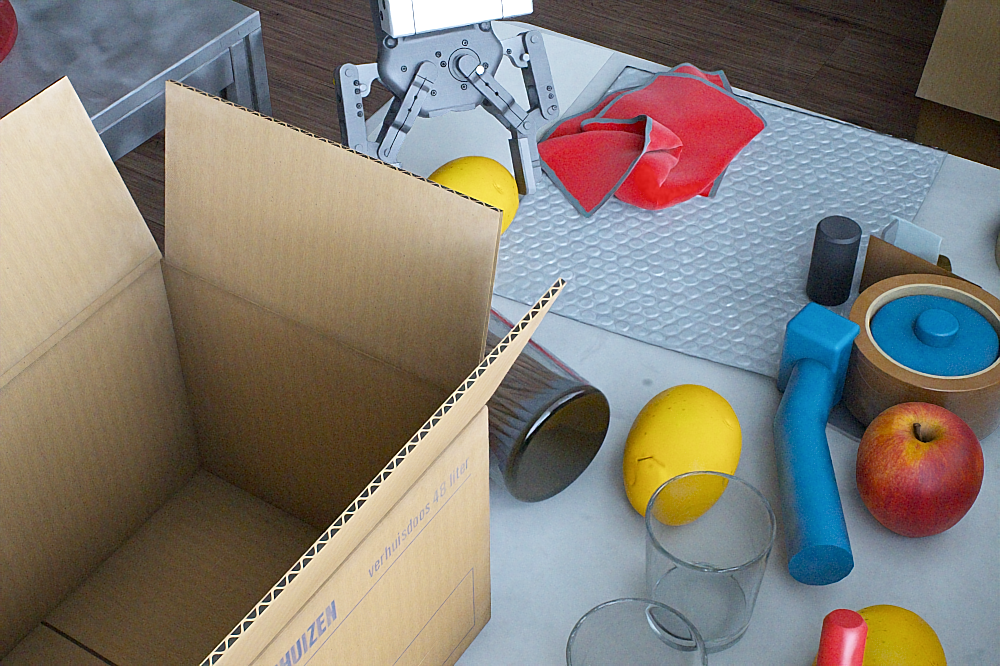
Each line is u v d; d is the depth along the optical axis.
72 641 0.794
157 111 1.311
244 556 0.834
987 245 1.029
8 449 0.729
